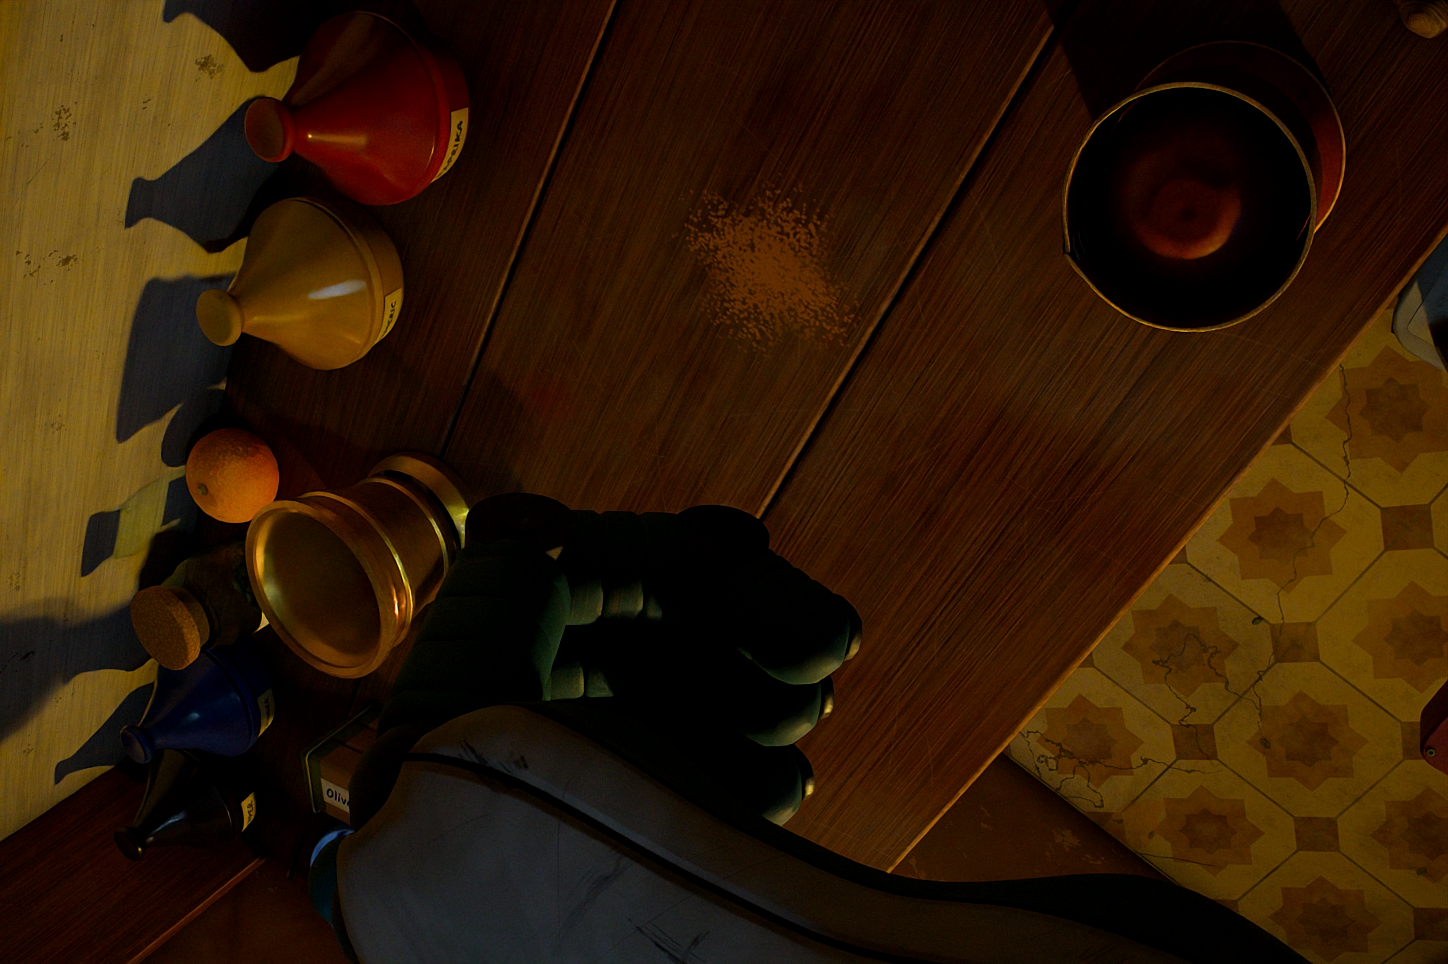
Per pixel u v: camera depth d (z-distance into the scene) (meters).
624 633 0.179
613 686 0.180
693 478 0.721
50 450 0.762
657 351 0.699
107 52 0.603
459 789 0.116
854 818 0.762
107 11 0.586
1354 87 0.486
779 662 0.160
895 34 0.569
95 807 1.066
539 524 0.164
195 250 0.766
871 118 0.590
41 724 0.950
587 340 0.720
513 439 0.776
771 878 0.109
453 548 0.800
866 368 0.642
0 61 0.549
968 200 0.583
